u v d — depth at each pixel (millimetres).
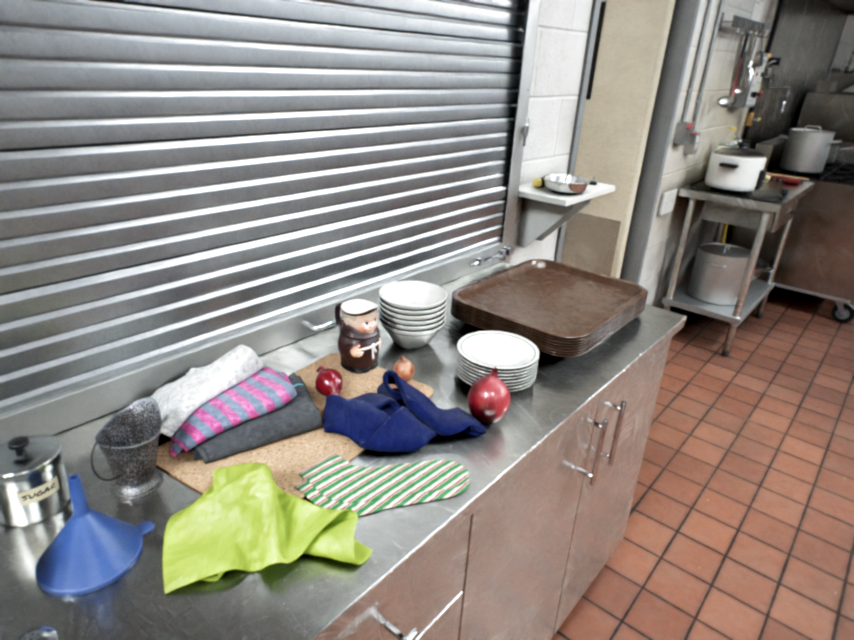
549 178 1940
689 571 1942
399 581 821
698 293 3507
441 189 1593
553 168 2124
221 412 947
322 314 1354
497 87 1666
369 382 1164
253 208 1153
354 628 764
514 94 1740
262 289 1218
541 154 2029
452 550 924
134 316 1028
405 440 963
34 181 862
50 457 787
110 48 890
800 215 3899
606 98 2986
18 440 782
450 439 1013
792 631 1762
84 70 872
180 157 1011
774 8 3687
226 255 1128
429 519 838
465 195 1682
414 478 908
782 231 3740
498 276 1591
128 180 957
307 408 997
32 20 809
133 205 975
